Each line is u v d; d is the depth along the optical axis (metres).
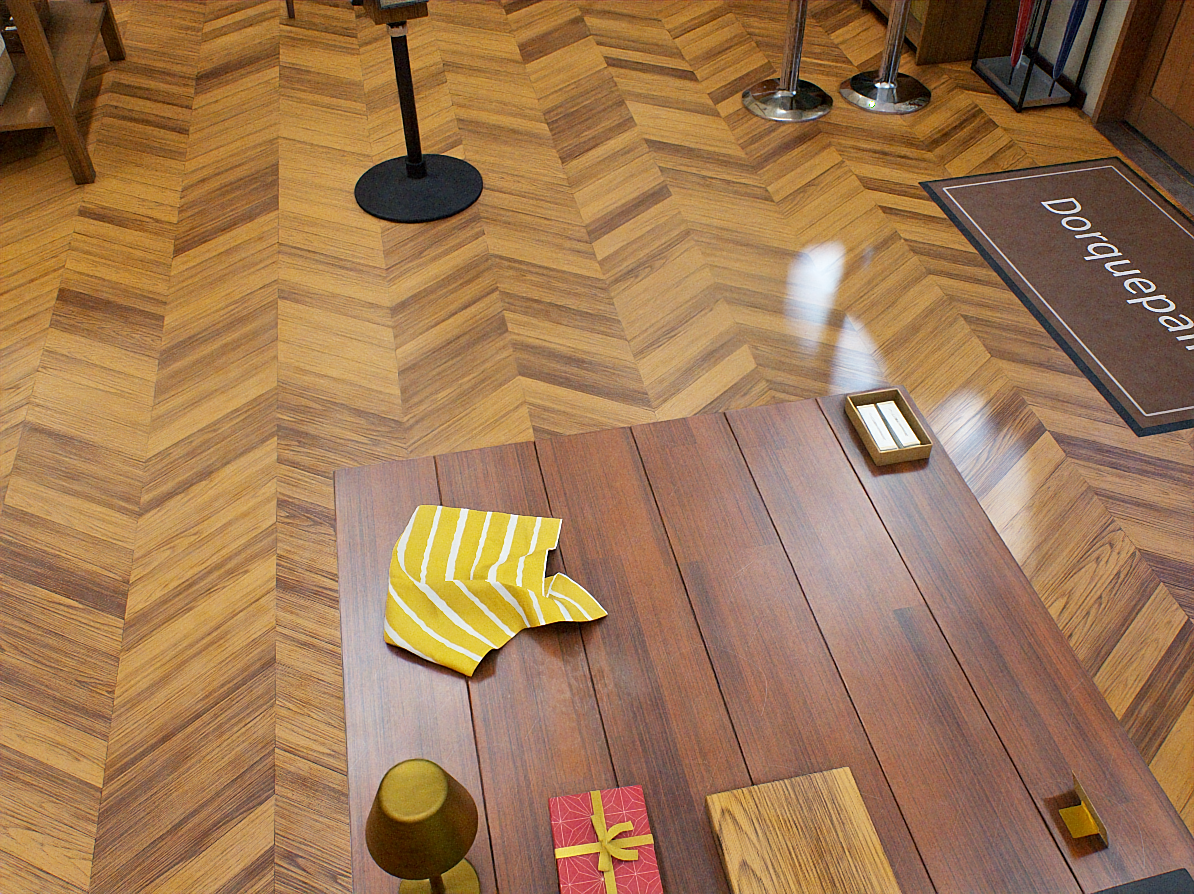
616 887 0.958
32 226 3.240
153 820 1.864
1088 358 2.751
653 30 4.248
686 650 1.202
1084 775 1.089
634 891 0.955
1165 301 2.925
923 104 3.751
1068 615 2.171
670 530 1.331
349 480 1.397
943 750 1.110
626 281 3.017
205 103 3.816
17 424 2.602
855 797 1.052
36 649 2.125
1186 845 1.035
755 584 1.269
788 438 1.450
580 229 3.211
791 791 1.057
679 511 1.354
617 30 4.250
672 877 1.015
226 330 2.865
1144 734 1.975
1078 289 2.968
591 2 4.454
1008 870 1.019
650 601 1.252
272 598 2.214
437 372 2.734
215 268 3.075
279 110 3.774
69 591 2.230
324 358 2.778
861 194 3.347
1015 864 1.023
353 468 1.413
